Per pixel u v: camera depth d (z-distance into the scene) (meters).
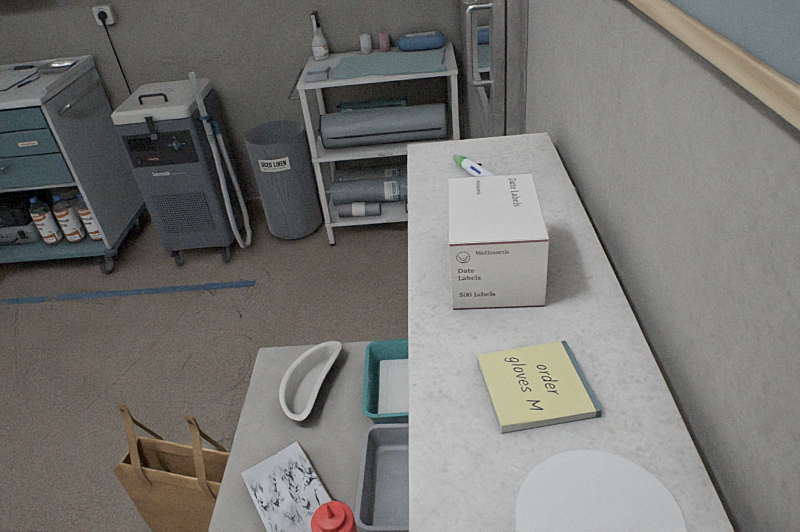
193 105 2.449
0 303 2.787
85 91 2.548
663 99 0.451
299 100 2.878
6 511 1.848
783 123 0.300
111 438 2.046
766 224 0.322
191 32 2.697
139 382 2.256
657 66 0.458
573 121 0.737
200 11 2.641
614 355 0.480
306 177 2.818
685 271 0.435
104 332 2.526
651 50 0.467
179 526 1.575
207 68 2.794
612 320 0.513
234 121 2.950
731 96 0.349
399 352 1.162
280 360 1.208
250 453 1.028
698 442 0.432
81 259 3.030
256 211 3.235
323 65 2.589
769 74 0.284
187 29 2.689
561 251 0.602
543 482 0.302
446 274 0.592
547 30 0.847
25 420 2.158
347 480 0.963
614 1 0.547
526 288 0.525
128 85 2.798
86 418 2.134
